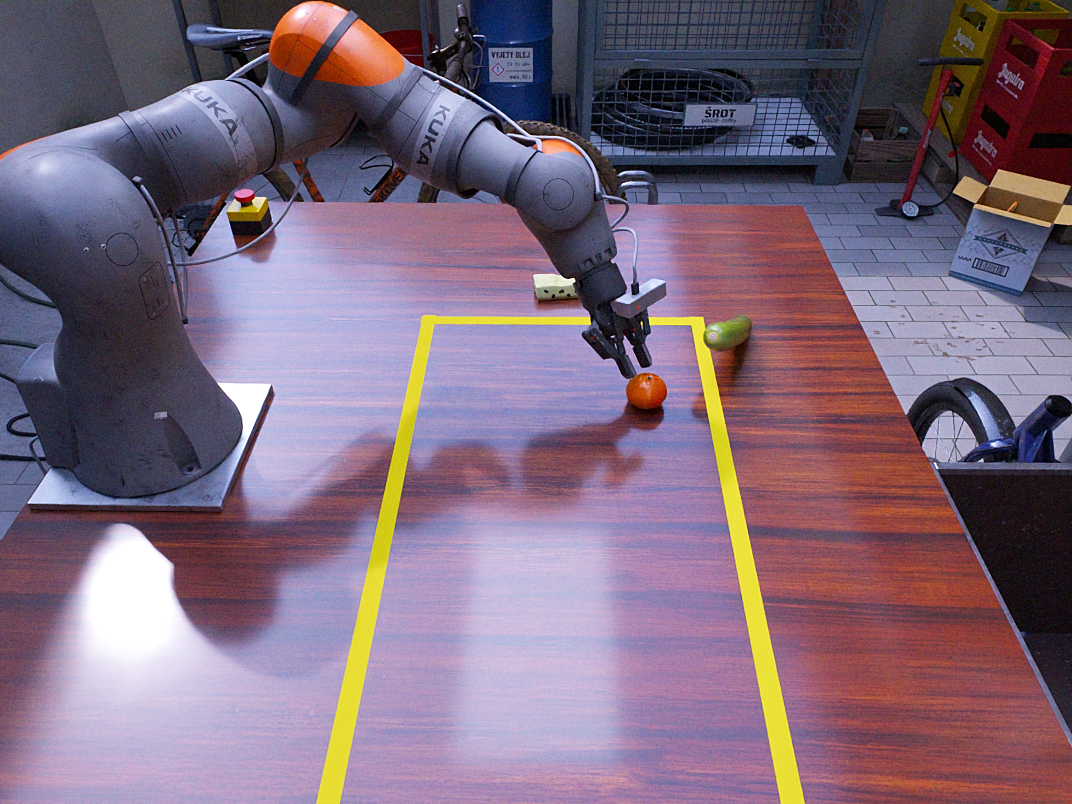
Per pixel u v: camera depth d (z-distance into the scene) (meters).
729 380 1.348
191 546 1.082
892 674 0.937
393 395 1.320
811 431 1.253
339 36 1.101
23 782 0.845
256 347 1.419
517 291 1.555
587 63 3.402
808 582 1.036
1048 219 3.009
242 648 0.964
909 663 0.948
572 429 1.257
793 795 0.833
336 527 1.107
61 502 1.125
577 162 1.164
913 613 1.001
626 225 1.754
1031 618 1.578
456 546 1.081
